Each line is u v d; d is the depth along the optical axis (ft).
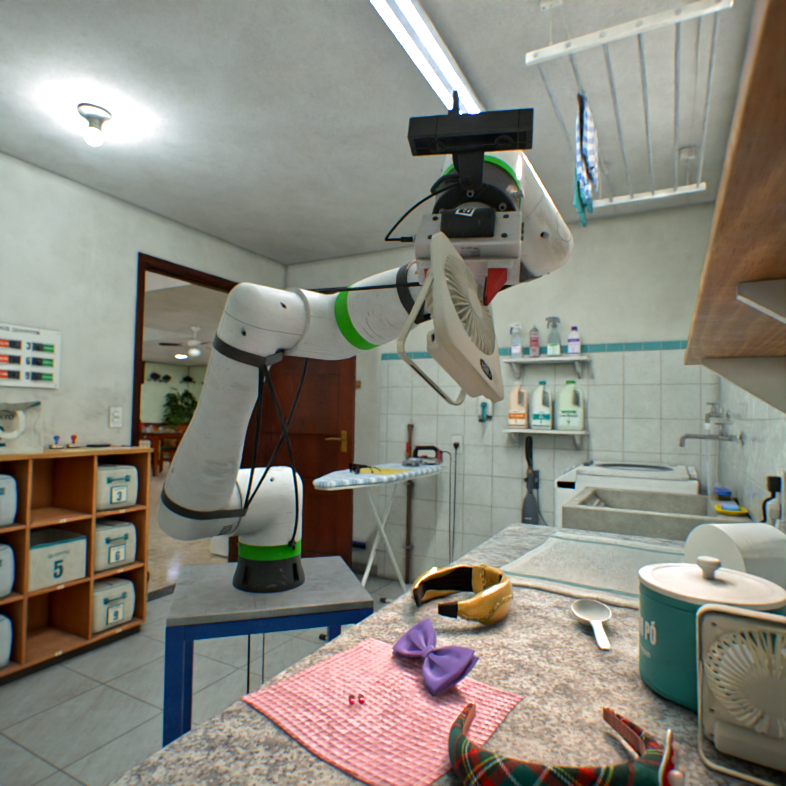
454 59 5.811
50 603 8.633
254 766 1.392
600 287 10.343
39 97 6.636
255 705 1.677
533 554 3.558
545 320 10.831
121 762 5.628
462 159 1.775
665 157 7.893
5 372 8.125
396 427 12.348
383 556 12.371
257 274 13.204
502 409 11.159
